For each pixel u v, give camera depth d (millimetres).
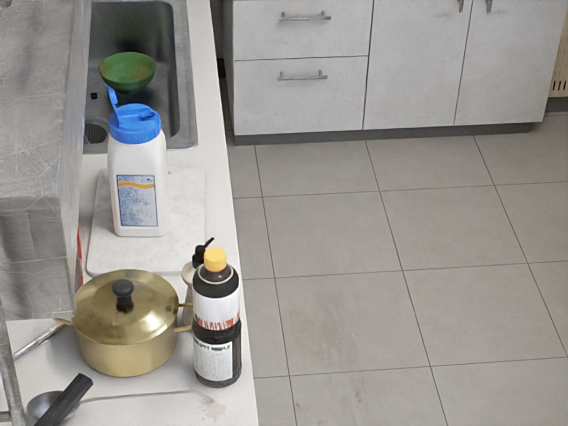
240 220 3450
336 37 3435
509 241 3401
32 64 933
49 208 798
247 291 3193
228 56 3695
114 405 1737
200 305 1661
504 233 3431
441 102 3646
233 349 1729
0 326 798
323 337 3052
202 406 1740
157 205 1995
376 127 3684
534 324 3114
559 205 3550
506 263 3319
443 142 3815
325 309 3141
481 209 3524
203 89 2476
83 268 1991
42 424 1615
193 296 1671
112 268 1976
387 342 3043
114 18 2820
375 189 3593
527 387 2924
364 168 3684
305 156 3730
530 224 3469
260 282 3225
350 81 3550
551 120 3941
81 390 1656
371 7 3379
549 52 3564
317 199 3544
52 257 829
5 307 858
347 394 2889
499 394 2902
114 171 1941
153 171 1942
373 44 3467
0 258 824
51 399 1722
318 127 3656
